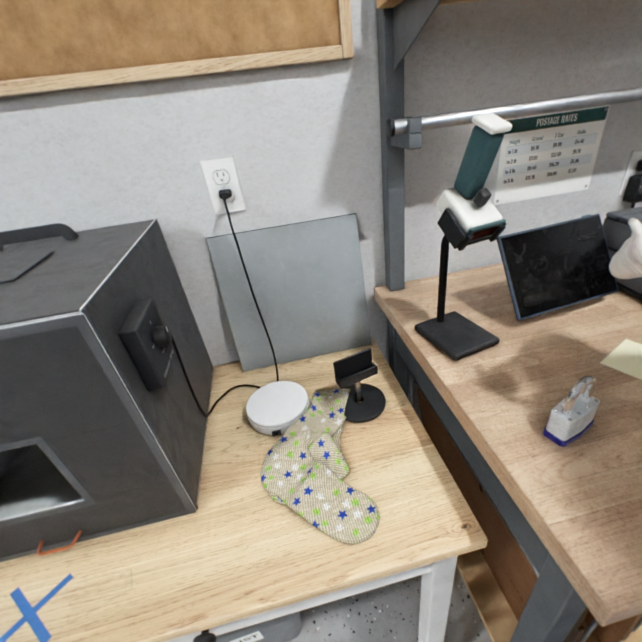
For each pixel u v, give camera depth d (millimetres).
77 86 632
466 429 578
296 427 755
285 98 723
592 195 987
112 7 596
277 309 918
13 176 697
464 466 883
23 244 696
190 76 668
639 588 355
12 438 476
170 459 562
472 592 938
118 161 720
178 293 803
